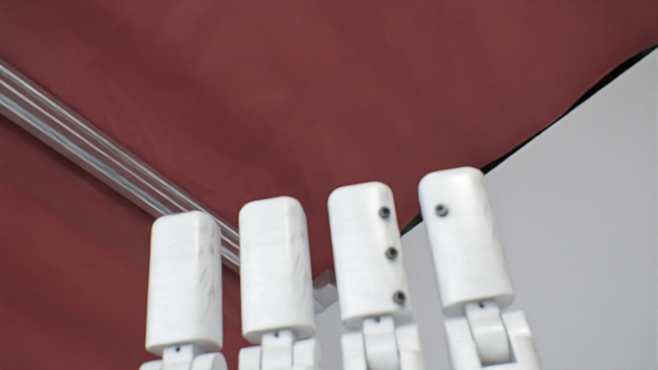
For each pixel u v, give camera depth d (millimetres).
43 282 622
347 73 746
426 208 119
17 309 568
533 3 695
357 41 720
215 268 122
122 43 715
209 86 742
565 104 764
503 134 789
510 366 99
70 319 612
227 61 726
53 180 720
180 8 689
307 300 114
